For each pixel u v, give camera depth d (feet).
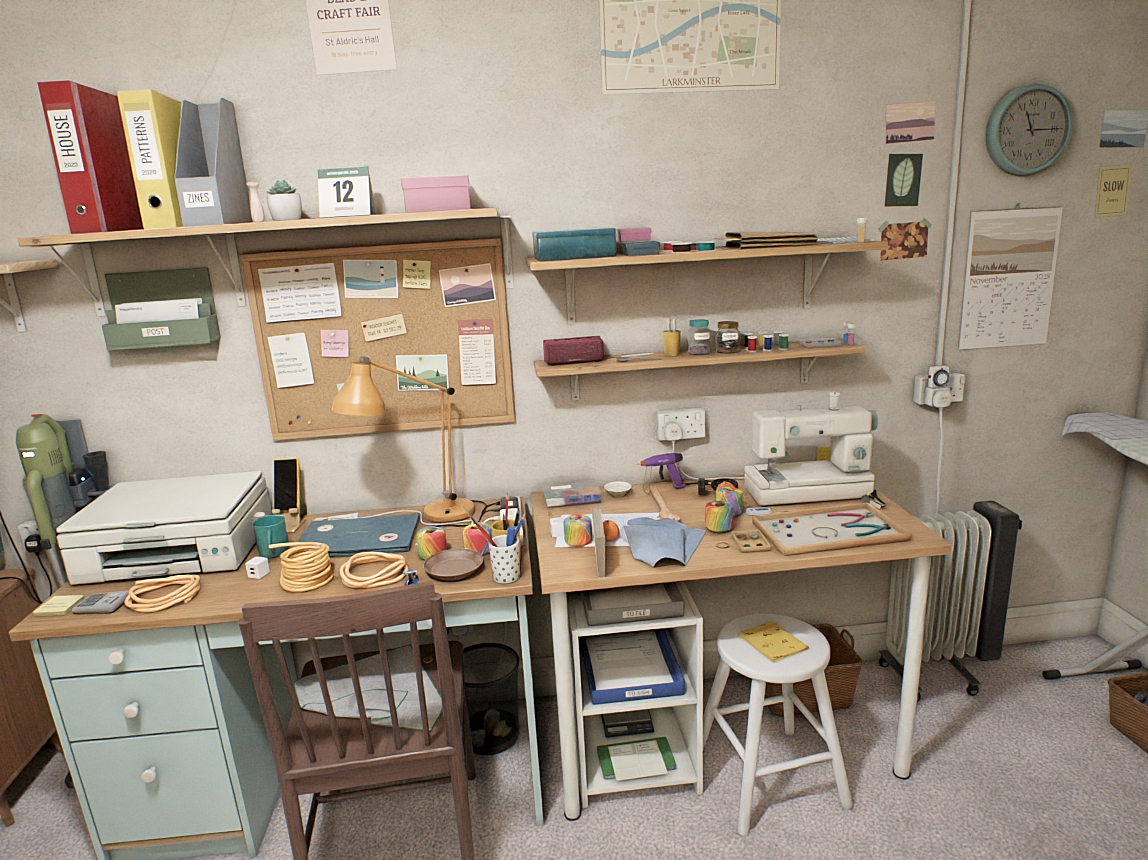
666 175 6.810
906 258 7.241
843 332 7.392
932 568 7.491
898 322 7.417
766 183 6.914
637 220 6.898
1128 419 7.500
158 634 5.587
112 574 6.020
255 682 4.824
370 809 6.705
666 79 6.575
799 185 6.948
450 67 6.387
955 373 7.607
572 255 6.291
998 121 6.815
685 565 5.832
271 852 6.285
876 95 6.784
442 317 6.936
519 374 7.201
